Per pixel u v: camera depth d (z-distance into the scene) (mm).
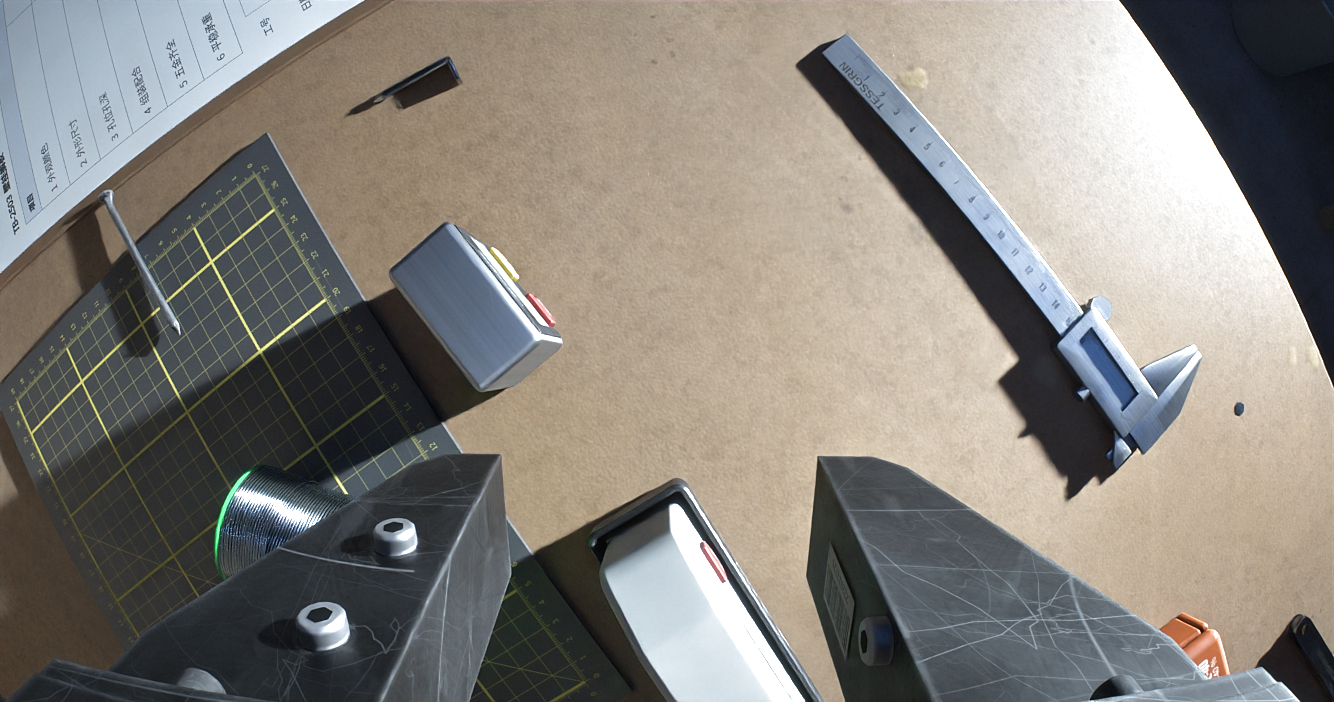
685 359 302
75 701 50
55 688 51
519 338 246
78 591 301
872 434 300
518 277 293
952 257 302
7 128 304
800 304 302
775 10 306
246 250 301
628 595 232
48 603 301
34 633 300
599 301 303
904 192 303
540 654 296
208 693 55
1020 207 302
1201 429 299
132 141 303
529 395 302
